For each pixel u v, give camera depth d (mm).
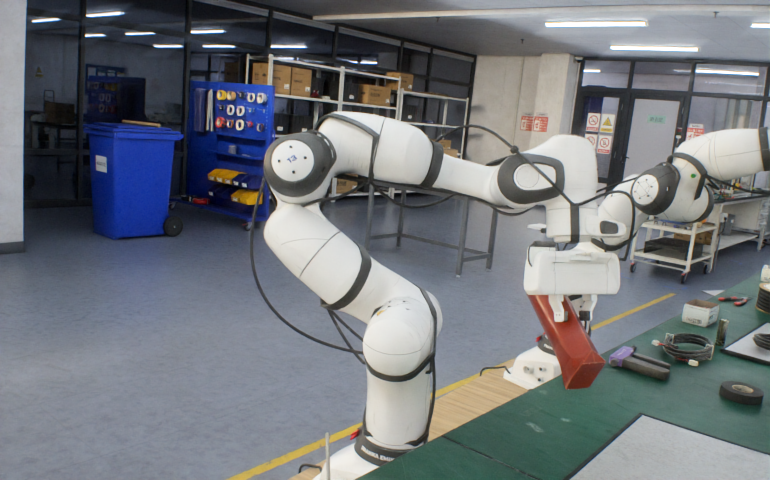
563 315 1152
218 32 11079
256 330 4021
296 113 12672
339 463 1196
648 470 1045
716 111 12841
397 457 1037
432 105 14014
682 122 10855
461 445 1095
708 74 12631
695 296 6027
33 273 4799
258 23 11382
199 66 10367
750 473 1055
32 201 7341
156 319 4059
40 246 5634
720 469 1064
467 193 1272
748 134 1407
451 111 13720
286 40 11620
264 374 3372
